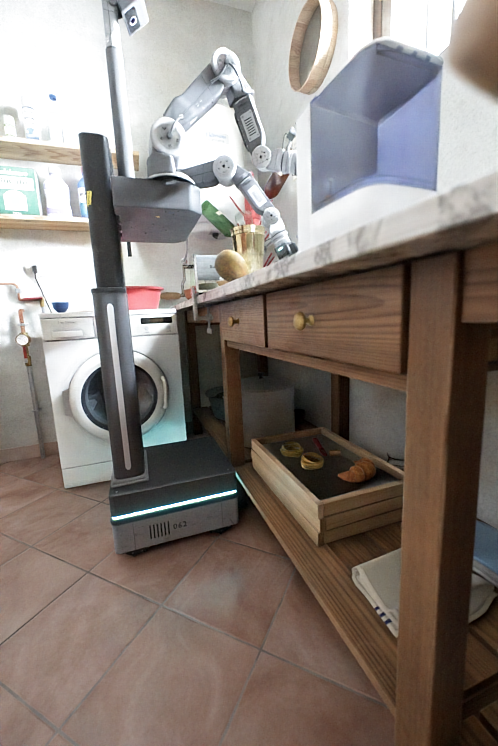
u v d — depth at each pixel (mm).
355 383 1412
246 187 1223
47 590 976
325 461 1110
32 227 1780
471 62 86
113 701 681
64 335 1428
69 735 628
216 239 2007
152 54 1894
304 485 961
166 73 1931
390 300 404
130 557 1097
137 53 1869
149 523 1081
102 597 942
